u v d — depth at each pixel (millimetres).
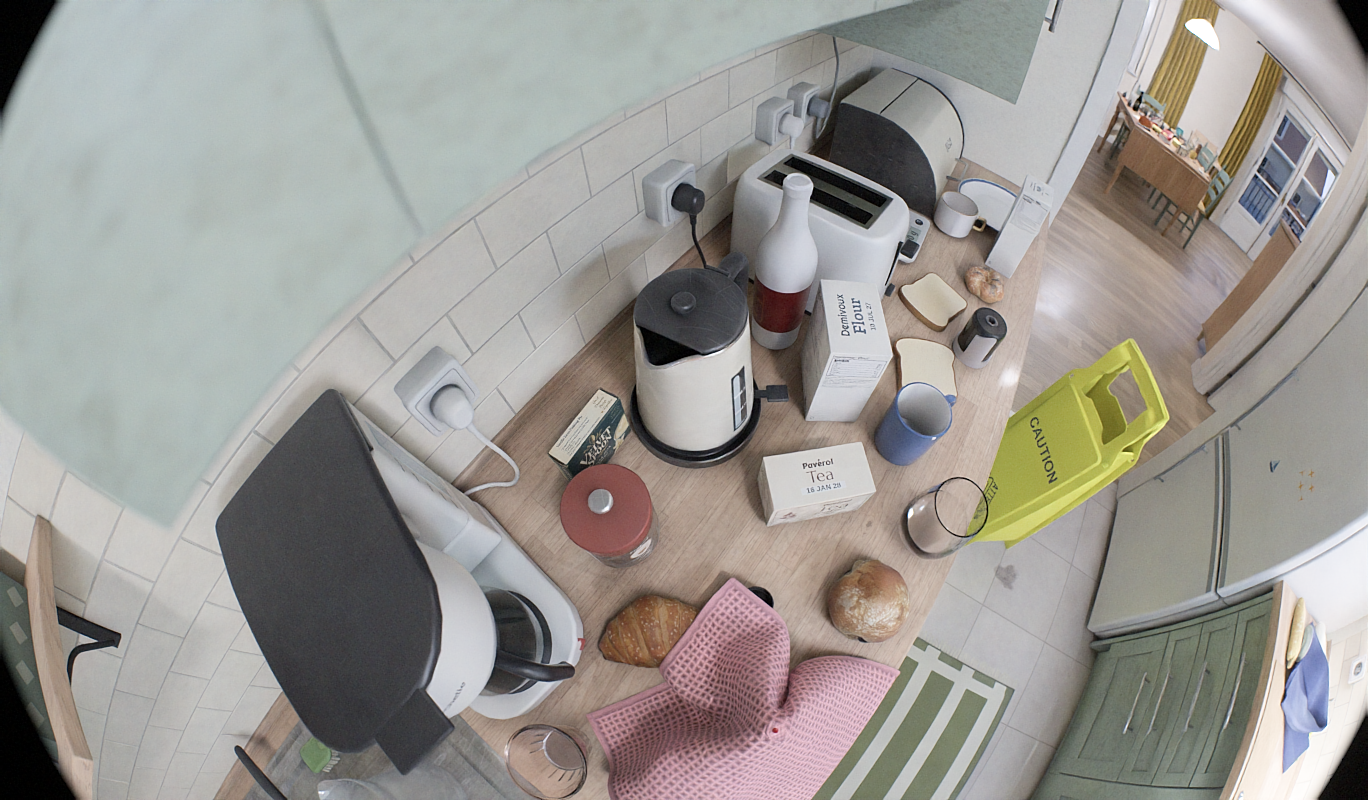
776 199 609
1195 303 2017
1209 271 2250
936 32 405
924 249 827
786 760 336
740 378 503
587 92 74
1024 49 346
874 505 568
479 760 393
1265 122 1411
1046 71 709
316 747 337
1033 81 753
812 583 519
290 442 271
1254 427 644
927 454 602
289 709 382
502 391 577
